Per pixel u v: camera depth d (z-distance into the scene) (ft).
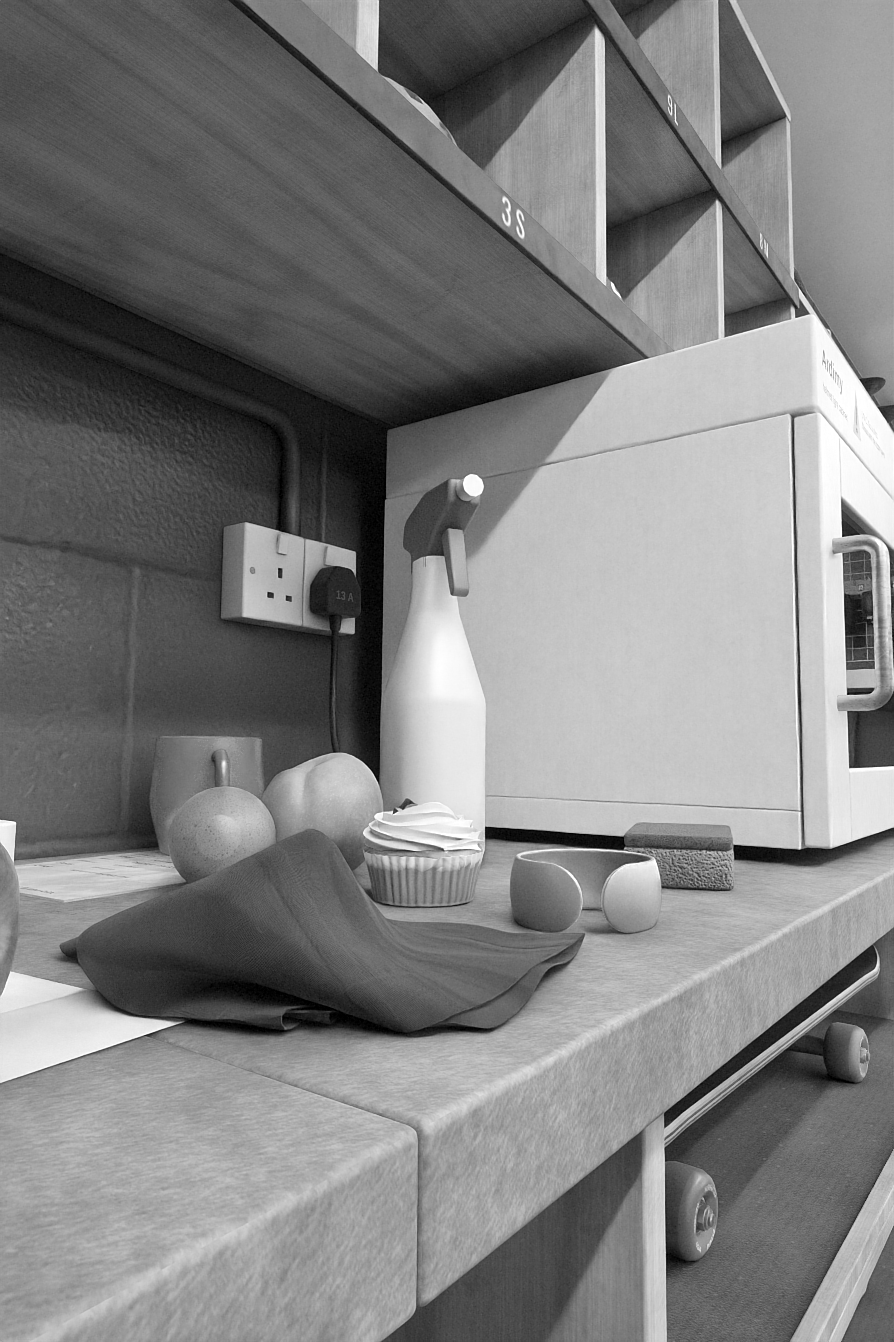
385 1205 0.599
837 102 5.951
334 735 2.644
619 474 2.465
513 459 2.685
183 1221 0.504
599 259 2.363
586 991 0.993
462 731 2.170
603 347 2.580
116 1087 0.701
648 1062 0.941
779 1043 2.209
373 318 2.420
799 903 1.586
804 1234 1.908
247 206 1.924
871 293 8.419
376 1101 0.678
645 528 2.405
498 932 1.262
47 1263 0.462
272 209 1.934
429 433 2.894
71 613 2.229
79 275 2.214
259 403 2.678
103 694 2.291
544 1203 0.762
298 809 1.737
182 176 1.825
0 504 2.097
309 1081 0.718
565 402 2.590
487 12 2.425
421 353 2.631
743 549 2.238
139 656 2.381
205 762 2.106
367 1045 0.806
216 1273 0.486
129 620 2.362
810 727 2.108
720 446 2.296
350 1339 0.567
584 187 2.390
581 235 2.384
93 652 2.273
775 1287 1.718
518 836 2.759
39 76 1.556
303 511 2.902
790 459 2.187
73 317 2.271
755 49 3.630
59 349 2.236
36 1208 0.517
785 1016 2.461
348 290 2.273
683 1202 1.775
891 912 2.002
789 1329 1.594
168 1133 0.618
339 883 0.951
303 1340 0.535
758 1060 2.090
